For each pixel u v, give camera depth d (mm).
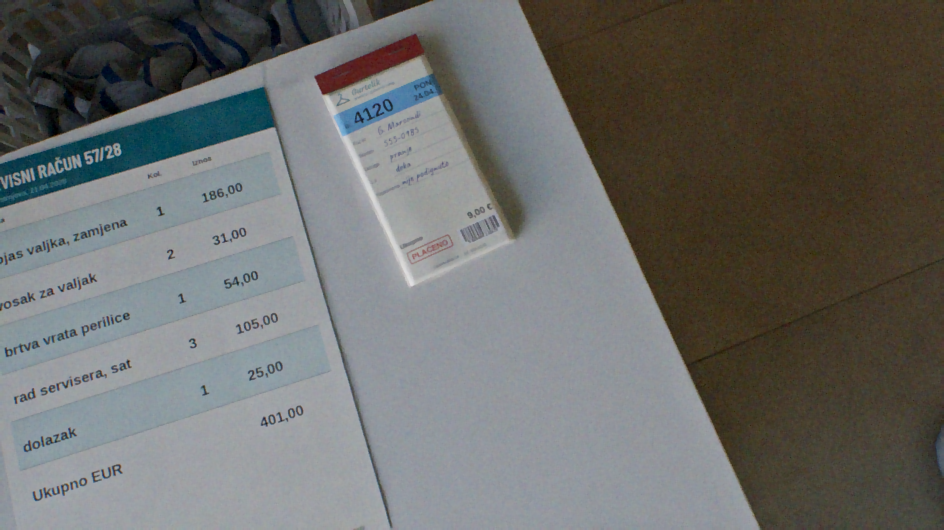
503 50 499
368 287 465
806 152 1271
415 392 451
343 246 470
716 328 1206
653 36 1313
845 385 1189
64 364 452
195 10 1064
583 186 480
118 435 444
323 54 497
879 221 1246
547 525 436
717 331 1205
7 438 443
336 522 435
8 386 449
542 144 485
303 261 467
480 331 459
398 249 460
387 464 443
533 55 498
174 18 1063
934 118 1286
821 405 1182
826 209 1250
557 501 439
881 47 1313
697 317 1210
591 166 482
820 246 1236
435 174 470
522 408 450
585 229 474
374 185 469
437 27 502
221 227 471
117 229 470
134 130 484
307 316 460
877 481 1159
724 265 1228
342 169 480
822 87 1296
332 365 454
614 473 443
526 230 473
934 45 1314
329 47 498
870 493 1155
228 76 493
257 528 434
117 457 441
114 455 441
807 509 1149
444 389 452
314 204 475
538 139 486
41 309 459
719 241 1237
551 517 437
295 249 468
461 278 466
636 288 466
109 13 1071
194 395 449
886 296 1220
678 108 1285
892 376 1193
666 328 461
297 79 493
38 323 457
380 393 451
